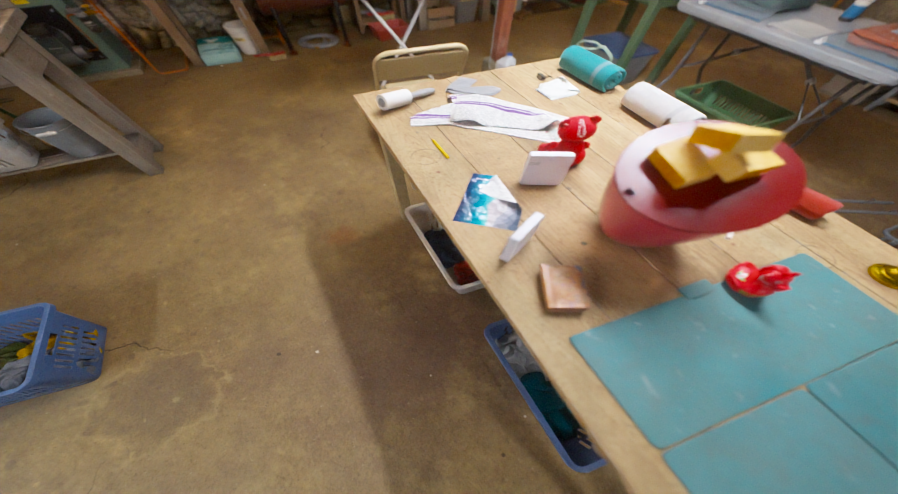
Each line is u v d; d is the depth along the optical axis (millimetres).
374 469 1063
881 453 430
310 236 1644
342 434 1123
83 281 1499
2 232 1680
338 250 1590
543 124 848
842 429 447
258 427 1138
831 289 575
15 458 1091
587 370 501
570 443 1003
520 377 1220
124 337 1338
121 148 1713
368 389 1209
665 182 455
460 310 1395
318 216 1724
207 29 2909
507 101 958
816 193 652
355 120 2250
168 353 1297
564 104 945
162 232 1669
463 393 1197
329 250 1591
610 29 3115
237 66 2741
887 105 2296
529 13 3375
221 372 1251
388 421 1145
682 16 3287
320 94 2459
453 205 710
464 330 1341
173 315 1394
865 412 459
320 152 2045
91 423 1151
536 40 2986
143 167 1858
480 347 1299
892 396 471
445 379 1227
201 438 1120
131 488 1039
